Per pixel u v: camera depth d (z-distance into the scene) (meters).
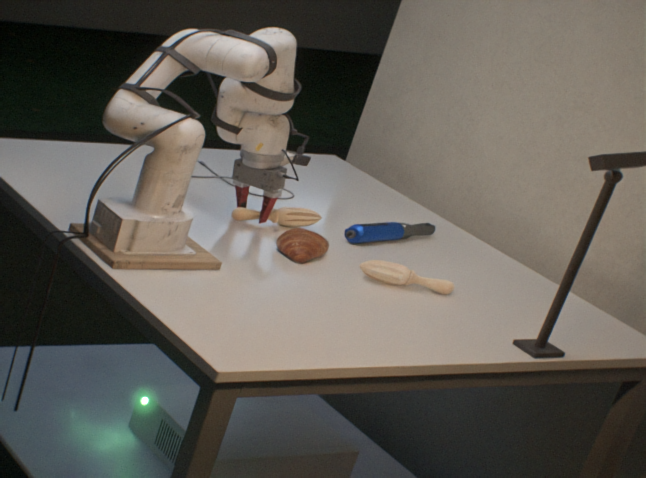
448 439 3.294
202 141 2.488
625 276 2.872
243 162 2.797
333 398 3.654
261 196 3.038
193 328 2.287
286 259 2.689
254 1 8.357
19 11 7.759
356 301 2.547
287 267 2.648
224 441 2.870
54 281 4.338
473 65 3.252
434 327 2.499
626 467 2.859
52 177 2.891
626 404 2.630
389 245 2.891
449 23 3.322
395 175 3.471
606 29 2.927
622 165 2.321
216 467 2.795
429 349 2.396
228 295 2.455
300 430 2.983
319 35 8.669
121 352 3.438
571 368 2.486
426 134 3.380
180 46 2.564
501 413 3.153
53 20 7.871
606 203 2.366
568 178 3.005
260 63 2.540
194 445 2.221
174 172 2.487
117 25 8.053
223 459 2.797
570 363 2.479
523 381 2.465
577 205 2.982
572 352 2.512
